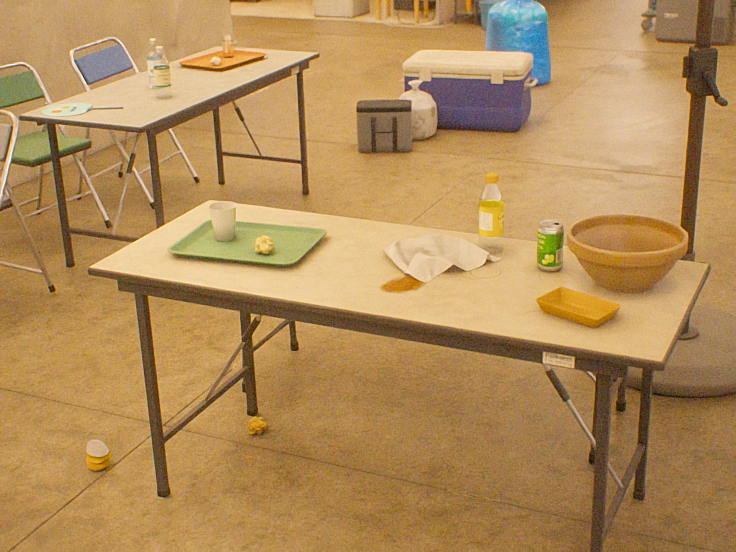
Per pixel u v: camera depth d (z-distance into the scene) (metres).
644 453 3.051
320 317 2.708
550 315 2.583
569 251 2.952
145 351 3.018
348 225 3.191
